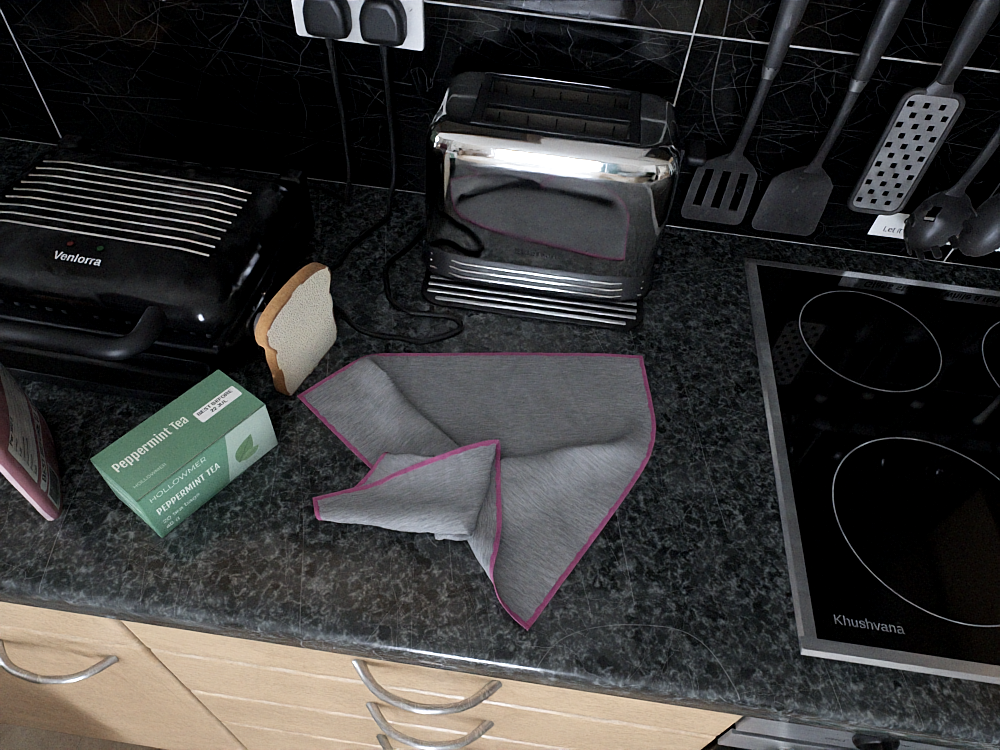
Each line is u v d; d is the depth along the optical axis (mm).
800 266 880
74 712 1016
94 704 955
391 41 748
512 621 570
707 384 749
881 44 673
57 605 574
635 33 739
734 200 878
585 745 784
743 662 560
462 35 764
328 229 874
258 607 563
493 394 719
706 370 762
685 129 814
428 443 657
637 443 685
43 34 826
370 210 904
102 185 718
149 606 560
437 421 692
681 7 714
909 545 634
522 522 626
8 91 892
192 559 586
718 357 776
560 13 733
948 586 611
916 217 818
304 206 802
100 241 663
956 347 805
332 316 724
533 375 739
